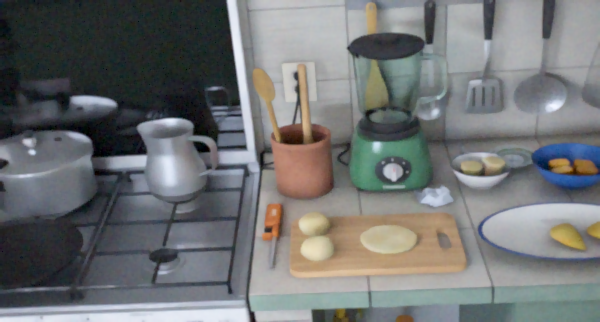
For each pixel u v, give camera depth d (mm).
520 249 1537
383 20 1808
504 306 1619
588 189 1730
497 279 1468
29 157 1742
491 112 1905
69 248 1647
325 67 1875
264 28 1824
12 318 1549
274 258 1573
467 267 1506
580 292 1450
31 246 1663
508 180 1786
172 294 1548
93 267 1648
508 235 1582
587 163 1750
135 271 1625
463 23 1808
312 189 1758
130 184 1957
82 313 1532
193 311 1529
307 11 1800
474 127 1956
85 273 1581
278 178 1777
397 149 1719
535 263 1504
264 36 1835
